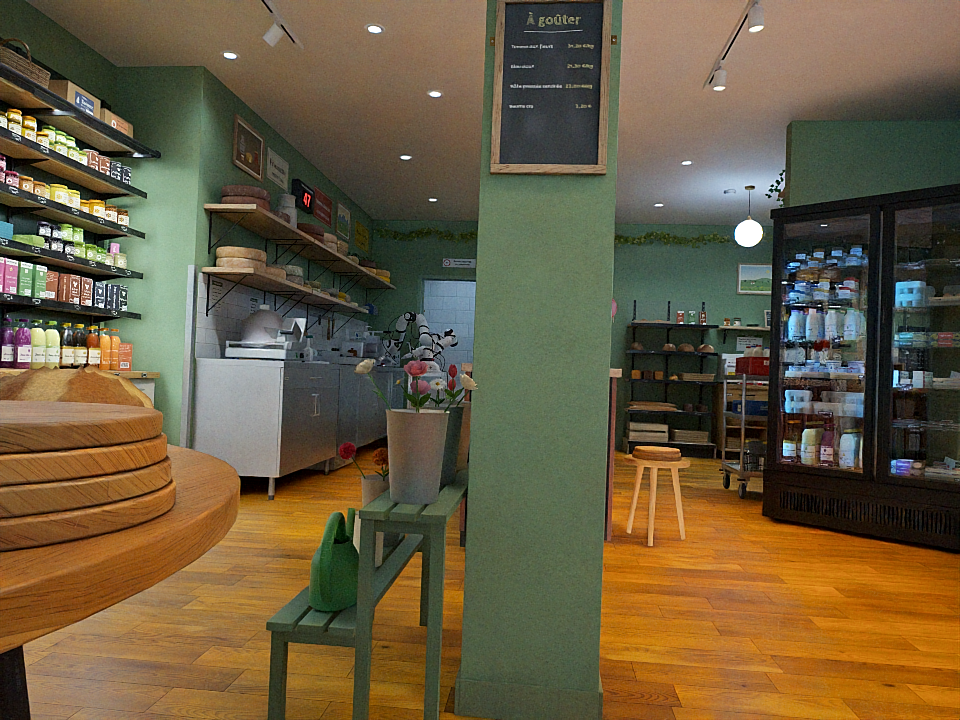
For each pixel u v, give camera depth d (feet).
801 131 16.362
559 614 5.693
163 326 14.607
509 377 5.784
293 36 13.000
